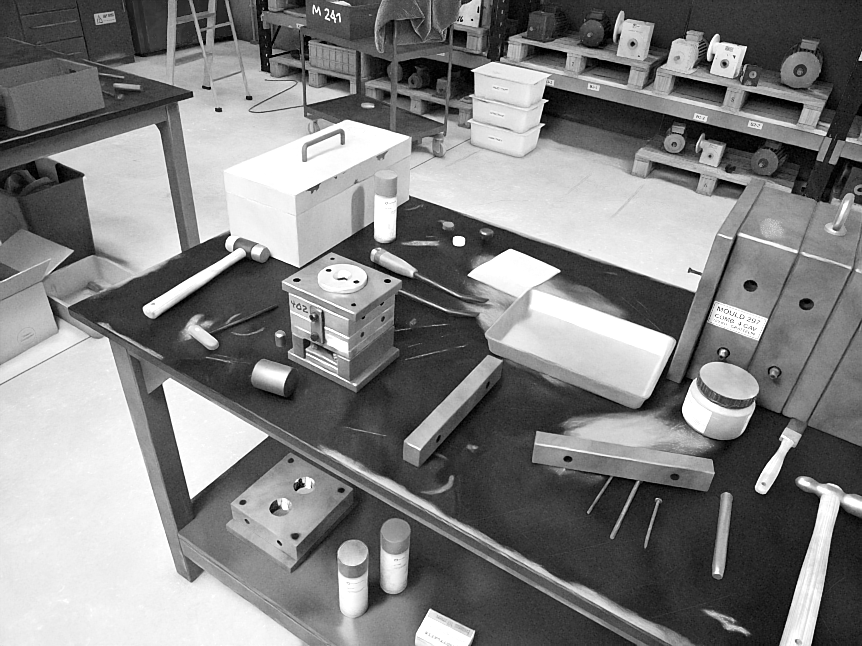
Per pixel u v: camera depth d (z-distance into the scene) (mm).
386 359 1150
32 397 2272
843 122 3598
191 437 2175
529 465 993
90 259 2828
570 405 1110
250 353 1164
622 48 4112
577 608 896
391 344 1173
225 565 1553
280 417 1040
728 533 898
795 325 1038
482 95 4350
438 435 993
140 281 1328
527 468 987
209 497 1711
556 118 5215
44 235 2798
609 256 3398
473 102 4418
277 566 1561
